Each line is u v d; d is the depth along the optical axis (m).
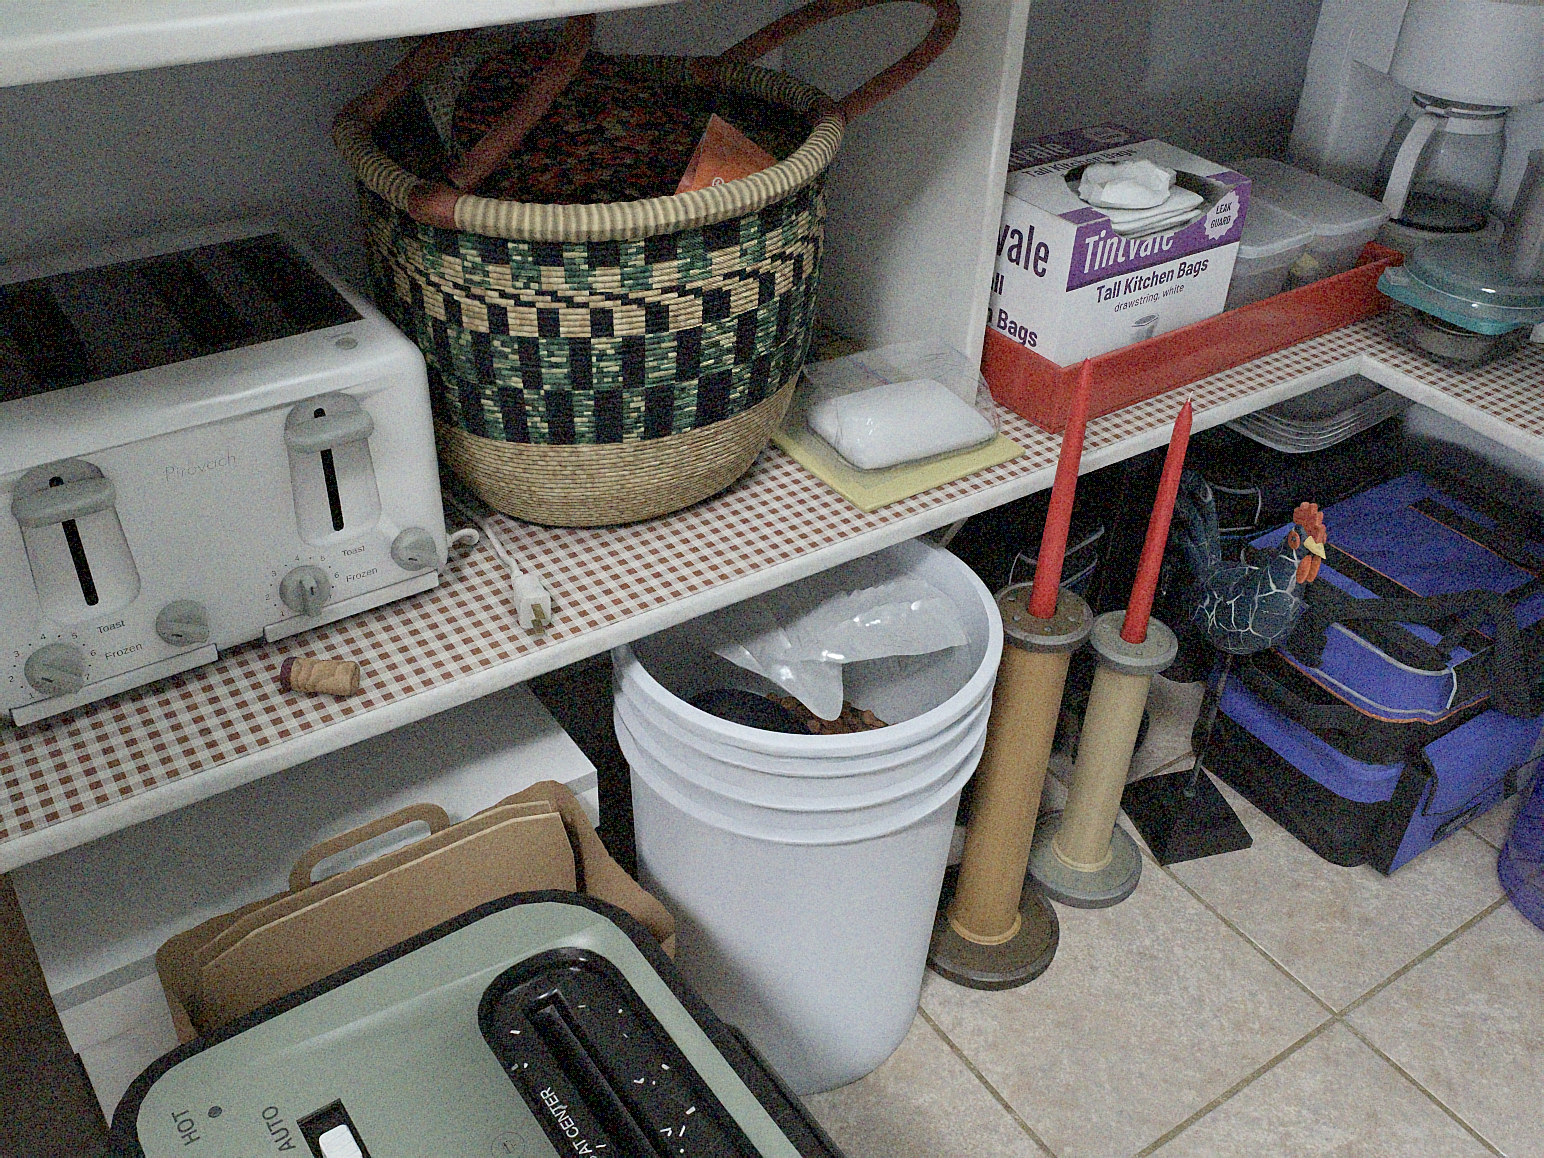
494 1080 0.702
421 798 1.045
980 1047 1.292
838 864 1.060
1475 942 1.417
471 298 0.888
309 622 0.922
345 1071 0.703
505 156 0.859
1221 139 1.689
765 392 1.012
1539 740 1.471
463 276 0.879
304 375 0.841
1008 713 1.201
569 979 0.770
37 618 0.812
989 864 1.305
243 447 0.833
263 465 0.846
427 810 0.977
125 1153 0.664
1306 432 1.486
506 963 0.760
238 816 1.023
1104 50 1.504
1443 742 1.388
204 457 0.821
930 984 1.347
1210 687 1.570
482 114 0.978
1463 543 1.497
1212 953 1.392
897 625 1.145
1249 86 1.669
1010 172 1.196
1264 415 1.515
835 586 1.182
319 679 0.877
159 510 0.822
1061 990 1.348
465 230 0.850
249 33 0.646
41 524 0.761
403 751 1.085
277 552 0.882
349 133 0.910
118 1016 0.932
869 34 1.166
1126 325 1.210
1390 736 1.380
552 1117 0.702
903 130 1.168
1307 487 1.600
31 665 0.815
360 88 1.077
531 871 1.018
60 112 0.969
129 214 1.029
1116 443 1.192
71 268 0.937
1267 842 1.518
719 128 0.956
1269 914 1.436
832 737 0.976
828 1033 1.194
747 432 1.030
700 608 0.999
